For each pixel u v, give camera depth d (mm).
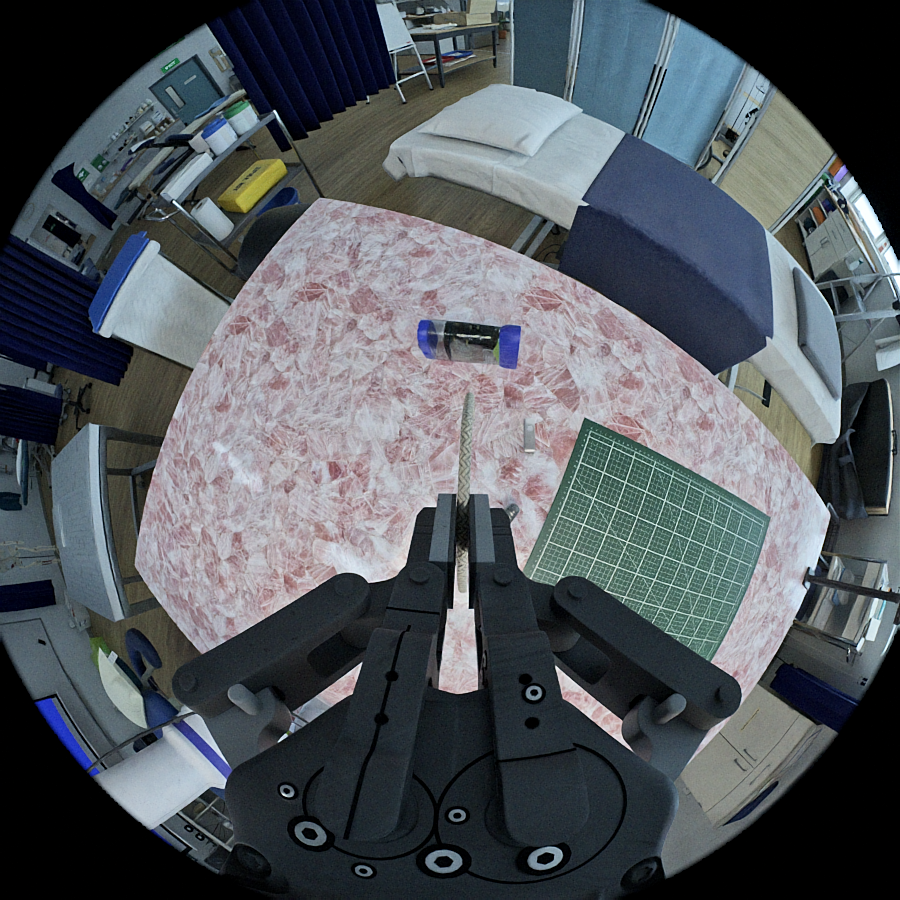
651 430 521
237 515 580
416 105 1626
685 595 472
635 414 527
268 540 567
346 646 72
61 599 1218
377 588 76
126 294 631
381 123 1613
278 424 590
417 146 638
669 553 488
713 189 566
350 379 584
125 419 1522
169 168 2026
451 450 552
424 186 1447
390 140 1555
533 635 53
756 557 454
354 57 753
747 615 438
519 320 566
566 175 604
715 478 494
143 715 540
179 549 589
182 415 626
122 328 700
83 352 694
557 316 561
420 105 1621
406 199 1444
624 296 813
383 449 563
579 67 722
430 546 92
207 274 1558
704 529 484
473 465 546
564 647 68
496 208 1383
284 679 51
